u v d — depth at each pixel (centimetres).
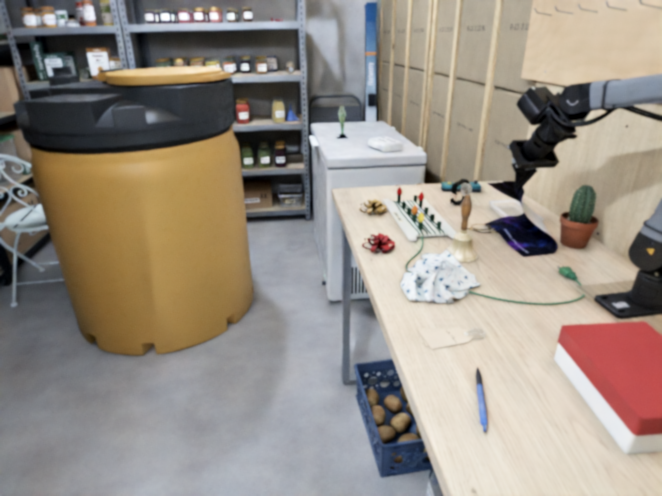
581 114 92.7
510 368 72.7
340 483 149.3
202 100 181.4
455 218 132.4
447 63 221.3
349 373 188.8
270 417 176.0
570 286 96.0
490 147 182.1
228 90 198.9
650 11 95.3
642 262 83.7
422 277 95.1
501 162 173.8
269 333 226.1
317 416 176.2
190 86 175.2
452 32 212.4
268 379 195.7
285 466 155.6
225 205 207.3
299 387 191.0
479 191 153.3
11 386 192.4
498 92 172.4
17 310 247.4
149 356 210.6
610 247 114.3
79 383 194.1
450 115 221.2
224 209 207.2
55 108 161.5
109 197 175.9
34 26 289.2
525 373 71.6
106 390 190.1
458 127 212.6
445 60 223.6
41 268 288.7
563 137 95.4
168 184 181.5
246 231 237.2
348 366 187.0
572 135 97.1
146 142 172.0
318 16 341.3
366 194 153.2
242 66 324.1
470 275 99.2
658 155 97.6
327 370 200.5
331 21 343.9
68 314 243.4
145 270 191.9
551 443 59.1
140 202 179.3
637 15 98.9
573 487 53.1
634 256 84.7
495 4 169.5
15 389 190.7
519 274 101.1
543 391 67.8
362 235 122.0
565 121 93.3
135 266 190.2
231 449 162.3
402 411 177.4
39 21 297.7
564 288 95.3
